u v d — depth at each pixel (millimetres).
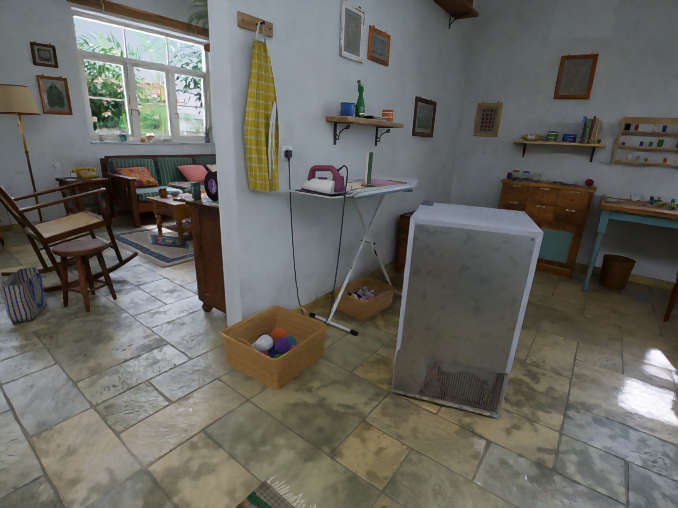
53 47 3886
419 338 1518
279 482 1198
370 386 1702
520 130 3544
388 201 2974
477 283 1368
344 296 2370
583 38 3061
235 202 1739
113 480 1166
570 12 3070
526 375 1830
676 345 2167
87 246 2226
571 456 1342
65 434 1332
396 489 1192
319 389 1666
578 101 3196
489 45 3528
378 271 3088
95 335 2005
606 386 1761
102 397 1537
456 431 1451
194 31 5056
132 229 4235
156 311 2316
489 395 1487
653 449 1379
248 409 1520
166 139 5203
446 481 1227
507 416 1542
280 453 1312
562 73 3209
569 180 3387
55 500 1084
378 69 2433
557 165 3419
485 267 1340
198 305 2427
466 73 3717
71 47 4029
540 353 2035
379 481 1218
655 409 1605
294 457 1298
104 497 1107
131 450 1285
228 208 1781
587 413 1572
